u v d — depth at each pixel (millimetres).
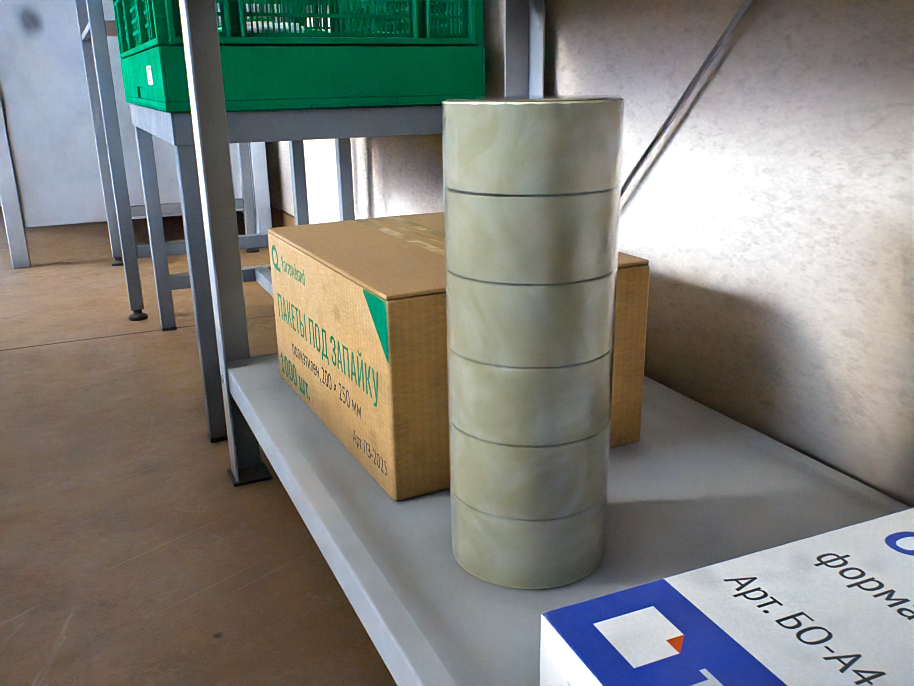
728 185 754
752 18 700
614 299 493
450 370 509
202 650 681
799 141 674
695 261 809
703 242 795
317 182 2004
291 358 834
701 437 726
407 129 1064
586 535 515
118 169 1543
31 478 983
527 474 489
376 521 597
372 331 606
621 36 863
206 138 873
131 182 2171
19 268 2109
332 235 796
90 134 2101
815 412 700
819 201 665
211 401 1056
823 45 640
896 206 603
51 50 2016
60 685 644
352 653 674
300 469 679
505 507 499
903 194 597
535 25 978
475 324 474
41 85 2027
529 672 443
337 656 671
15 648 687
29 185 2075
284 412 796
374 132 1047
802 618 400
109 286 1907
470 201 454
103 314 1676
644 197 867
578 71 943
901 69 584
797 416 719
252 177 2298
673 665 370
